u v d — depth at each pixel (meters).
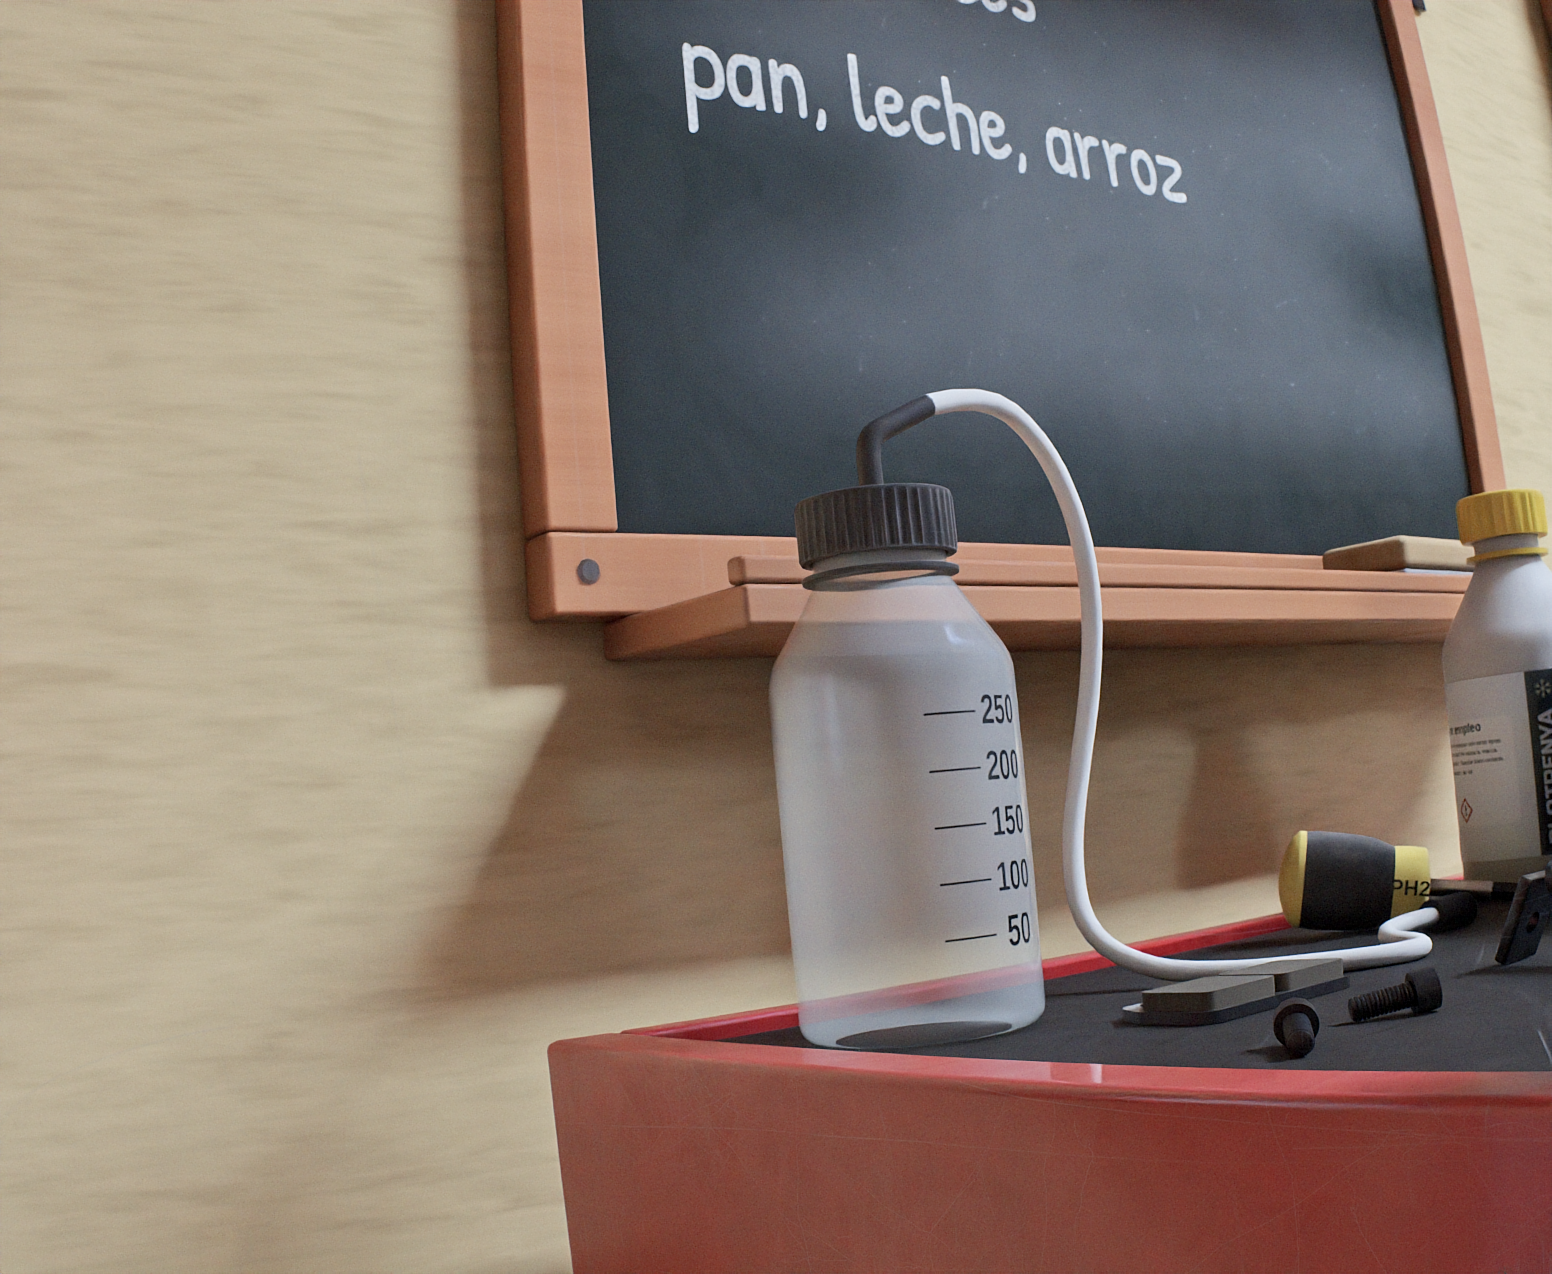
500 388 0.536
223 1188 0.450
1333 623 0.655
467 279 0.533
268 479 0.487
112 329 0.462
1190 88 0.753
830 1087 0.364
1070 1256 0.310
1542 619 0.612
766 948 0.568
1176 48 0.752
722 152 0.589
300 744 0.483
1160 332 0.713
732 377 0.579
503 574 0.529
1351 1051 0.334
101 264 0.462
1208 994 0.403
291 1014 0.470
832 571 0.442
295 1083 0.468
